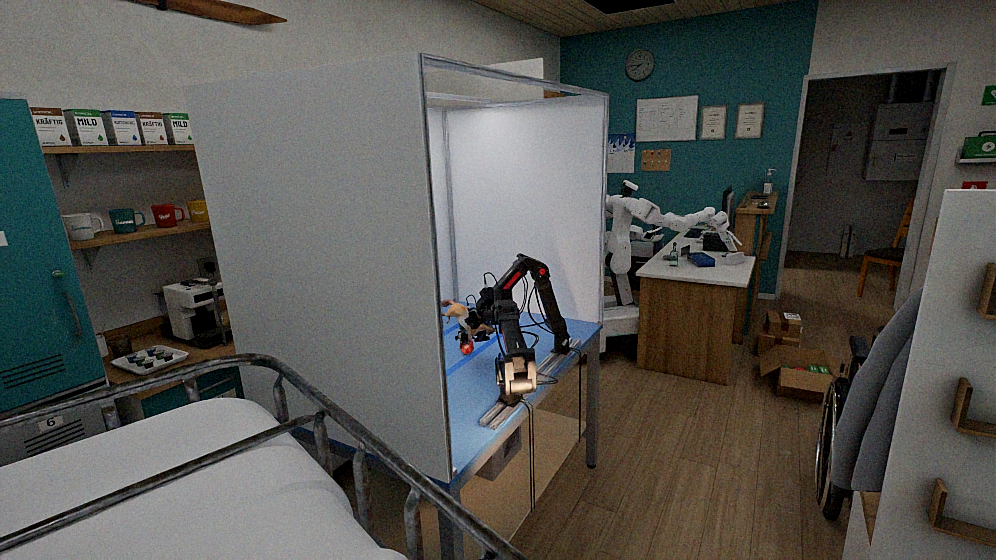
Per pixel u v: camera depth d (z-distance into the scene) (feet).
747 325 12.641
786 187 15.224
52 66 5.777
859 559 5.205
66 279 4.736
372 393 4.367
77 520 2.296
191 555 2.057
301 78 3.825
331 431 4.833
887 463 4.548
